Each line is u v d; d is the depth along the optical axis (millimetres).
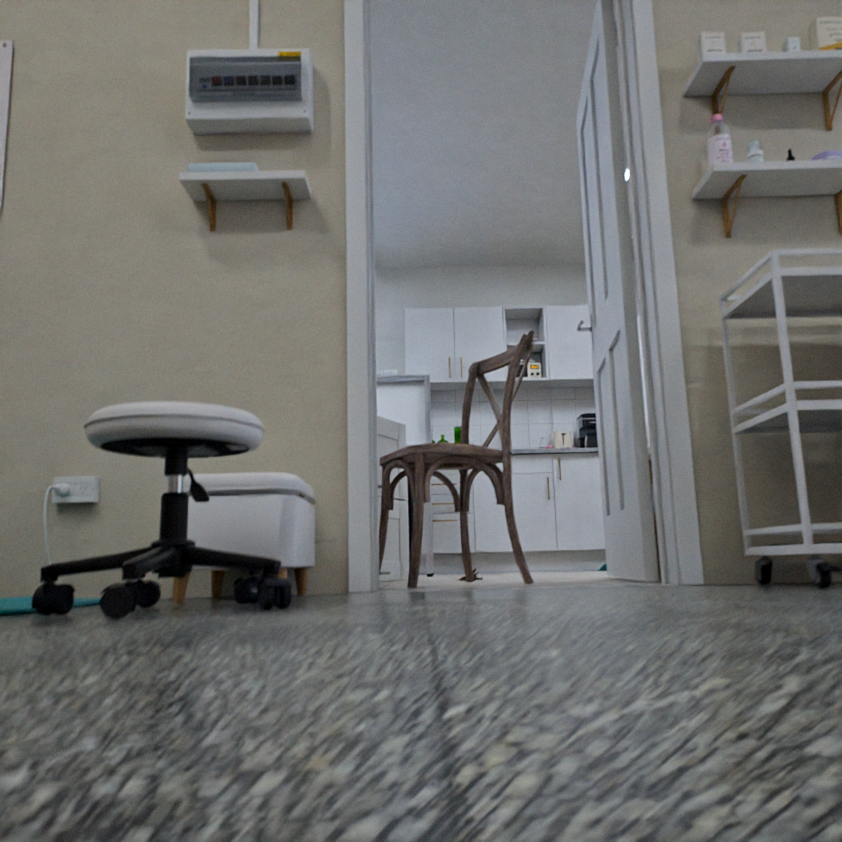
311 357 2253
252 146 2380
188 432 1349
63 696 454
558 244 6297
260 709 392
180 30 2455
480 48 3890
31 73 2424
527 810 222
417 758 284
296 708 392
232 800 239
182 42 2447
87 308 2279
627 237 2494
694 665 515
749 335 2270
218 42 2447
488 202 5534
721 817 213
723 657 554
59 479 2153
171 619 1154
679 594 1557
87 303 2282
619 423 2716
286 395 2231
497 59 3978
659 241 2312
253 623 1017
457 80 4139
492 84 4182
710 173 2205
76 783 265
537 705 383
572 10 3645
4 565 2138
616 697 401
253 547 1735
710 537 2158
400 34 3774
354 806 230
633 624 853
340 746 306
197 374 2242
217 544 1736
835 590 1602
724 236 2328
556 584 2435
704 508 2173
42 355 2252
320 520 2163
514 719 350
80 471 2188
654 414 2304
